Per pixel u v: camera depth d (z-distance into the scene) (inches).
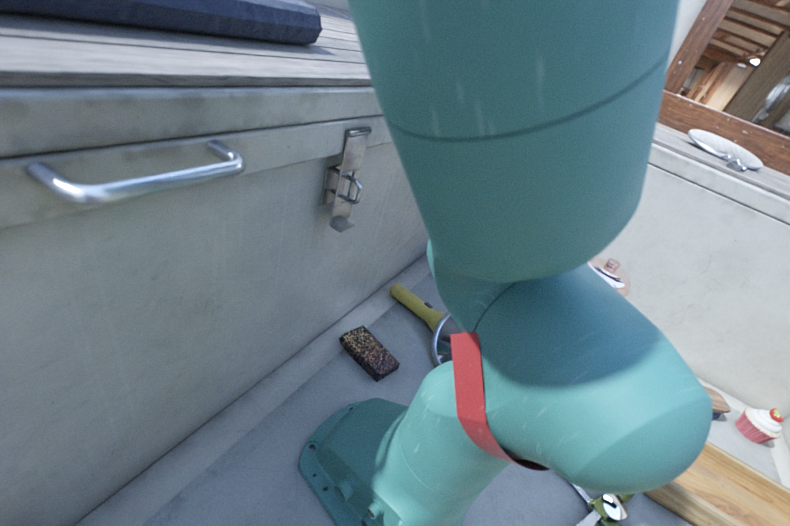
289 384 22.45
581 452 8.10
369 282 29.18
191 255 12.85
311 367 23.85
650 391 7.73
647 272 34.47
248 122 11.14
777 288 30.38
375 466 16.27
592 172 5.22
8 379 9.82
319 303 23.48
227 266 14.65
